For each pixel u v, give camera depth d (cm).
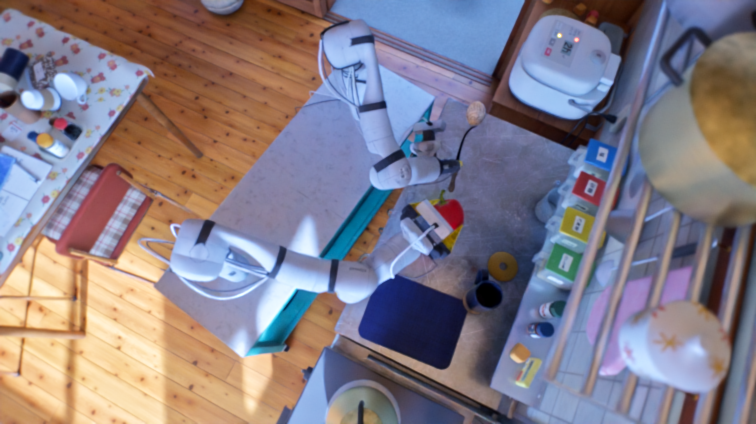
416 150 111.8
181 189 219.5
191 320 199.7
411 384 134.6
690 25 54.4
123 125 230.3
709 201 43.1
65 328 197.5
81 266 206.6
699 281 45.7
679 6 54.6
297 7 253.9
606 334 43.9
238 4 243.5
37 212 141.5
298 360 195.1
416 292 125.9
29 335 163.4
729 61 40.8
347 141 156.0
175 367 193.3
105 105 154.8
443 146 140.6
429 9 256.7
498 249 130.4
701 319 36.7
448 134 142.0
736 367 49.1
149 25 250.7
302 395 116.6
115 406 187.7
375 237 213.2
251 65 242.9
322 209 148.0
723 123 38.8
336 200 149.1
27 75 155.8
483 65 245.0
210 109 233.9
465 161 139.1
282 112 234.3
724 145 38.4
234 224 145.9
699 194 43.4
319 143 155.6
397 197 219.8
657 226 81.3
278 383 192.0
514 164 139.0
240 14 253.8
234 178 221.7
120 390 189.8
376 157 154.3
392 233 131.4
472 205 134.5
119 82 157.6
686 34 43.5
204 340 197.1
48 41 162.6
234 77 240.3
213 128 230.4
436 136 141.7
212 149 226.6
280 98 236.5
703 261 46.3
